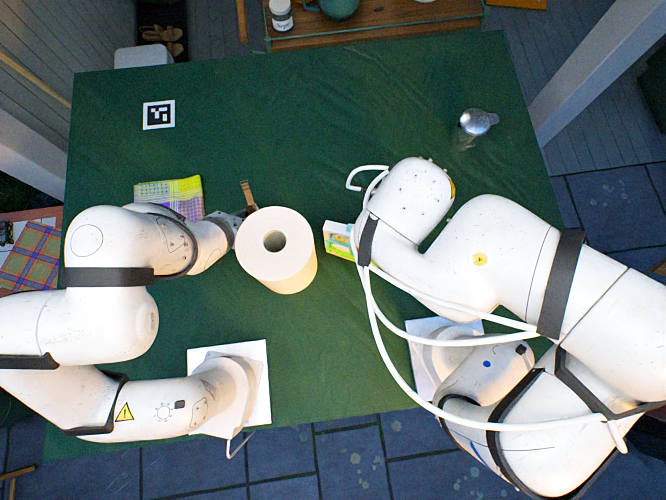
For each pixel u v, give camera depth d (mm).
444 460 1513
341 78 950
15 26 1190
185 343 766
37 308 328
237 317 781
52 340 320
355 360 757
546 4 2181
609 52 1012
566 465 265
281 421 725
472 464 1510
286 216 632
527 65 2060
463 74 955
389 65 962
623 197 1841
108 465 1504
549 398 287
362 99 933
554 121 1325
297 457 1514
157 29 2025
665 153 1911
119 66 1638
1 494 1479
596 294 239
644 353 219
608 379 252
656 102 1943
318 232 834
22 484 1485
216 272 807
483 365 481
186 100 930
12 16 1183
